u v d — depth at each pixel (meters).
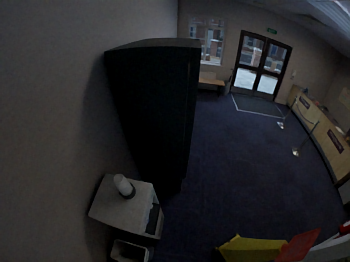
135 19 0.913
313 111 2.544
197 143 2.536
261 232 1.305
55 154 0.442
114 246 0.806
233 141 2.592
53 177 0.420
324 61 2.383
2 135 0.174
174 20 2.484
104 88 0.783
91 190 0.717
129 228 0.566
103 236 0.783
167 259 1.133
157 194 1.793
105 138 0.881
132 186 0.754
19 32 0.134
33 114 0.309
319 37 1.937
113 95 0.820
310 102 2.655
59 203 0.433
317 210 1.303
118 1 0.591
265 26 2.467
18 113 0.237
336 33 0.945
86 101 0.633
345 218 0.897
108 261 0.763
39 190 0.327
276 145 2.517
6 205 0.147
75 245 0.460
